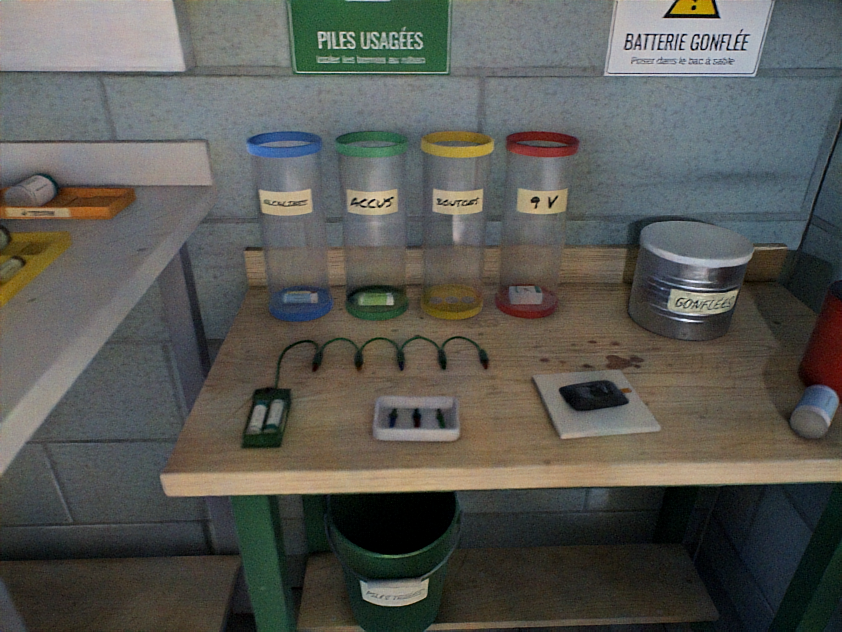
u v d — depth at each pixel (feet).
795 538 3.253
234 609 4.135
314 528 3.784
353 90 2.716
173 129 2.768
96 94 2.685
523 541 4.207
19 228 2.343
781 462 2.011
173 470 1.948
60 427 3.574
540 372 2.451
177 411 3.561
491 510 4.049
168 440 3.666
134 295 1.989
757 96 2.802
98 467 3.734
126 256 2.119
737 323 2.814
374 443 2.069
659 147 2.900
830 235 2.963
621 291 3.093
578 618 3.497
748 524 3.706
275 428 2.058
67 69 2.469
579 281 3.164
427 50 2.642
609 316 2.863
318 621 3.467
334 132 2.803
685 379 2.416
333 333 2.705
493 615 3.508
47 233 2.164
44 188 2.496
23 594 3.602
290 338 2.665
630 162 2.930
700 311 2.593
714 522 4.094
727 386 2.377
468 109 2.776
